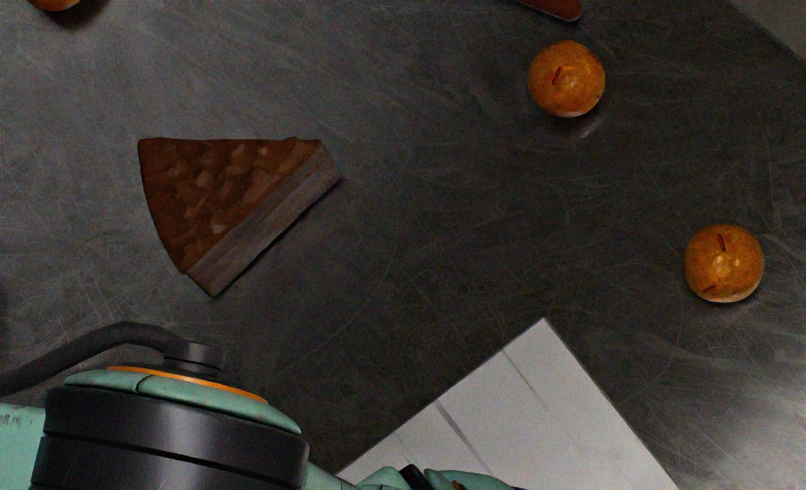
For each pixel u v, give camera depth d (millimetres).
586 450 1077
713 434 1084
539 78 1126
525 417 1088
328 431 1120
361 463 1096
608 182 1135
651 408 1094
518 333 1118
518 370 1096
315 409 1125
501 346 1118
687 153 1132
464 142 1157
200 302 1155
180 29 1208
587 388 1087
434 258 1139
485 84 1165
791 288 1100
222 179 1102
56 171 1194
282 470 489
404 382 1121
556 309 1119
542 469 1078
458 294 1131
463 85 1167
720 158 1128
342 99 1177
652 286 1113
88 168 1191
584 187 1137
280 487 489
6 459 496
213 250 1102
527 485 1077
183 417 475
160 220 1101
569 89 1120
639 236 1123
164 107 1195
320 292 1145
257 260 1157
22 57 1220
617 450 1074
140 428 474
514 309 1123
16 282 1178
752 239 1082
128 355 1153
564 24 1167
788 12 2102
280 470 488
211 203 1100
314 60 1187
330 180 1152
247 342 1143
